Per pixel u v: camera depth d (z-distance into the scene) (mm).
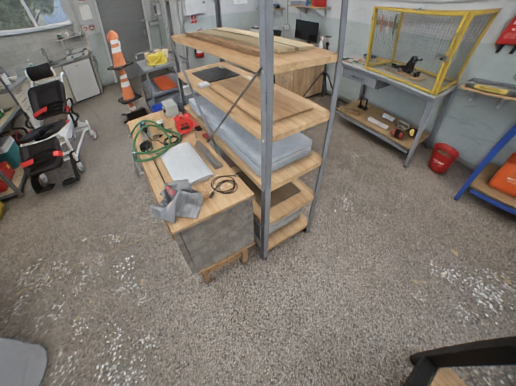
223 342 1165
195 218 1016
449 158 1961
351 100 3368
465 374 965
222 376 1022
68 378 1022
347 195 2018
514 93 1528
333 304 1296
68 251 1648
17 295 1358
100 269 1538
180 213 1033
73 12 3797
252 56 927
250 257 1622
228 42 1085
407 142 2265
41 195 2185
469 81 1726
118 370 1041
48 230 1813
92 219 1925
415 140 2036
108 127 3294
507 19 1574
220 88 1415
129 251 1674
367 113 2789
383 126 2483
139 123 1565
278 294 1390
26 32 3527
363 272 1440
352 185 2109
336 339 1127
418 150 2460
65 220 1911
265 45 732
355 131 2830
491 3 1608
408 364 998
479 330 1087
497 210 1697
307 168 1266
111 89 4703
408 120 2648
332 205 1944
